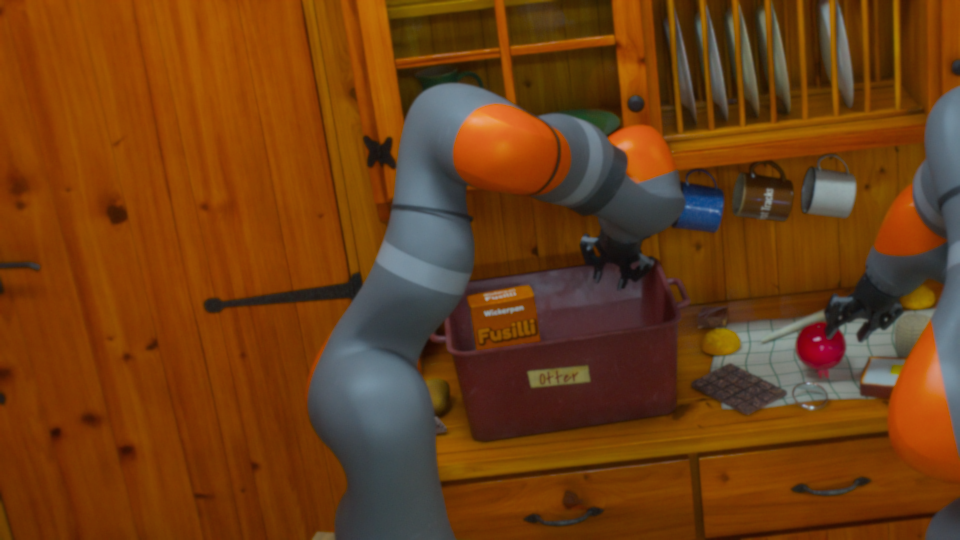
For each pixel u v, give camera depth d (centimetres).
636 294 300.2
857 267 319.1
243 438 327.7
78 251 309.2
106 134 299.9
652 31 266.1
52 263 309.9
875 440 277.0
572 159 230.4
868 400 278.5
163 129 300.0
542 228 312.4
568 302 299.2
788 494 280.6
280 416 326.0
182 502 333.1
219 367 320.8
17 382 320.0
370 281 225.2
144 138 300.6
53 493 330.7
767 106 293.7
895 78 279.1
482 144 216.4
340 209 308.3
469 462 273.2
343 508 231.1
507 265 315.2
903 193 255.8
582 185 236.5
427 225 221.6
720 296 320.3
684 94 279.7
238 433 327.1
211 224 308.2
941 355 206.5
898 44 276.3
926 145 221.2
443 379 292.1
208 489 332.1
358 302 226.9
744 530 283.2
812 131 279.0
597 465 277.9
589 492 278.5
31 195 304.1
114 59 294.1
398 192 224.8
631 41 264.5
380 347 228.8
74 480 329.7
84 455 327.5
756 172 309.8
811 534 284.3
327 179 305.7
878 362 285.3
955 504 216.6
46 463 327.8
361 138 302.6
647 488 278.7
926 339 209.8
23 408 322.4
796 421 274.4
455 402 293.2
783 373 290.5
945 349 206.7
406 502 227.0
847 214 284.2
